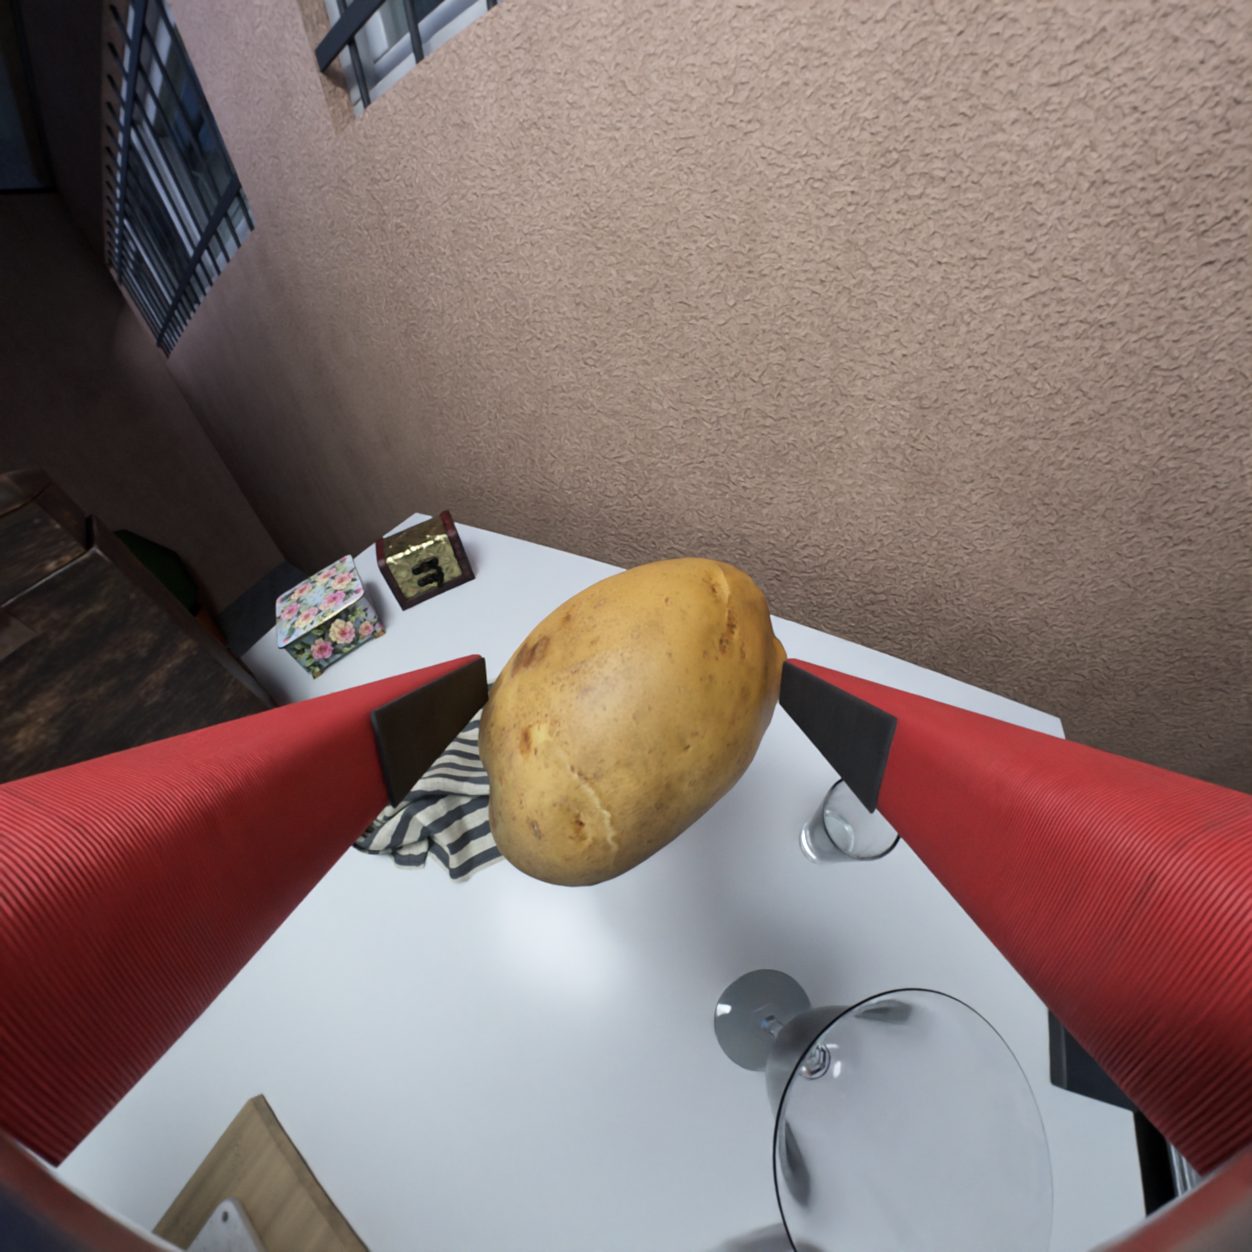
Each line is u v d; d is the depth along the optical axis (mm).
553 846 78
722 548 519
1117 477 205
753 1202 98
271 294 513
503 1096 139
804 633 404
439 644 413
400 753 60
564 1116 133
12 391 657
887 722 55
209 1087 112
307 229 378
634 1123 131
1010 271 168
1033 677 376
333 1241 72
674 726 82
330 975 178
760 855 252
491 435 561
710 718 86
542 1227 92
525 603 454
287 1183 85
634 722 81
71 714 118
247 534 1897
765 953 201
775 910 221
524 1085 145
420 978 187
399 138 252
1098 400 184
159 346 1026
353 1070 138
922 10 90
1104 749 363
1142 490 197
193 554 1595
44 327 674
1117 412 179
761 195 214
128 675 147
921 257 195
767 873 241
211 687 204
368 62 219
